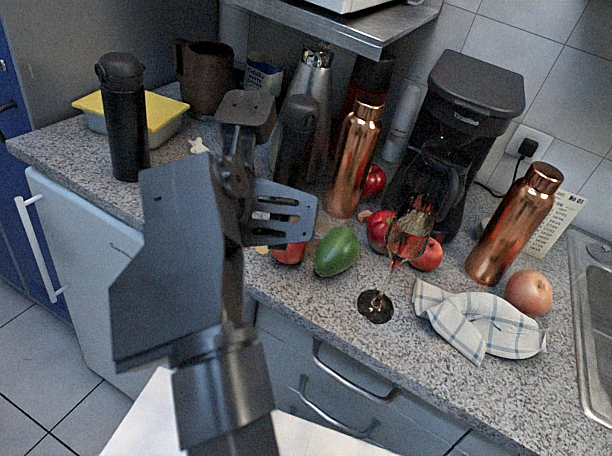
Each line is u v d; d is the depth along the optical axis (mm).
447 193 702
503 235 667
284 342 730
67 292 970
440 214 723
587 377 623
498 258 691
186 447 172
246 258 651
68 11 750
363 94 681
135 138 680
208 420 180
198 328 194
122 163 698
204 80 879
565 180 937
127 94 628
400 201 814
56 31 746
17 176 923
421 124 864
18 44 697
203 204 223
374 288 666
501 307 629
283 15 620
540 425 544
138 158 706
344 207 767
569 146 897
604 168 888
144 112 675
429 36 914
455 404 539
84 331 1054
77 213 747
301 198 352
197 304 199
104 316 940
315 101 660
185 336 195
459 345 609
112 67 598
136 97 641
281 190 353
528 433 531
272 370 797
